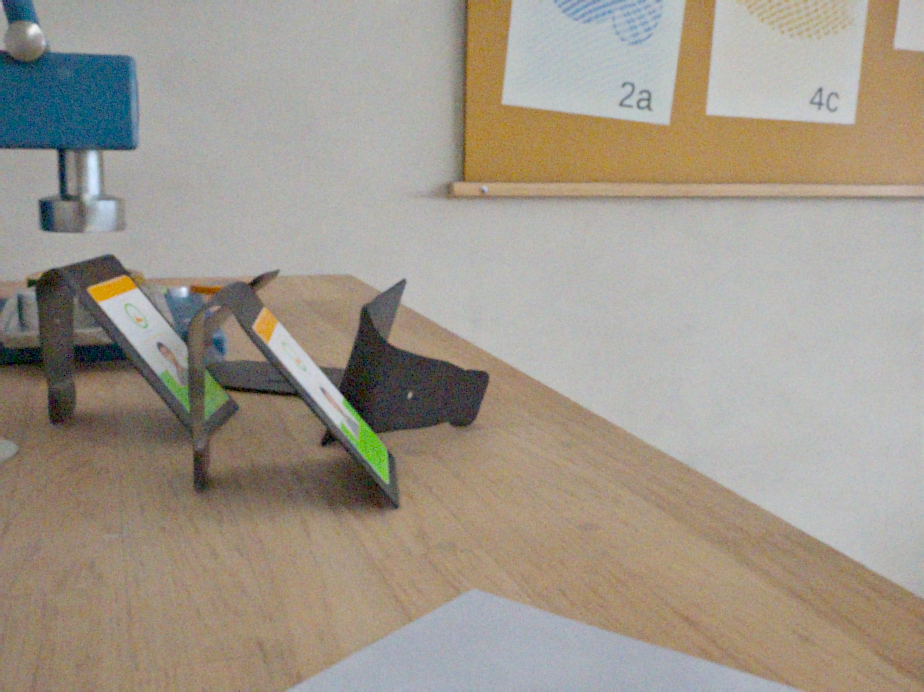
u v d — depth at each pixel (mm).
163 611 340
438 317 1229
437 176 1198
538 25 1189
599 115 1231
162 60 1085
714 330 1349
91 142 739
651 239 1297
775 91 1298
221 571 372
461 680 300
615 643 323
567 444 536
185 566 376
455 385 547
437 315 1228
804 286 1379
